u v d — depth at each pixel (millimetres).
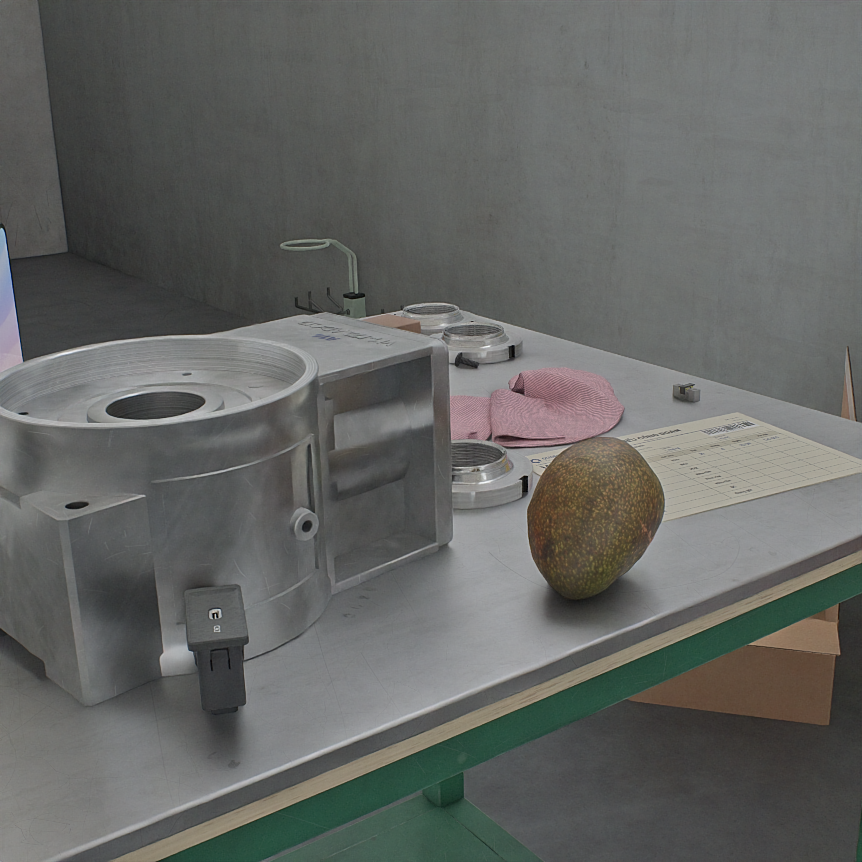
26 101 6126
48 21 5981
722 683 1948
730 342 2731
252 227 4589
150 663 578
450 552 716
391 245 3813
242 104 4449
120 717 552
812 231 2483
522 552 714
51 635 570
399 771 579
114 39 5327
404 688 570
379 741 539
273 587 602
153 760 518
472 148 3366
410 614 642
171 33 4828
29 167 6217
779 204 2538
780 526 739
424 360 684
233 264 4795
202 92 4705
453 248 3540
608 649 614
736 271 2673
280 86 4187
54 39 5962
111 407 637
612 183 2937
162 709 557
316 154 4080
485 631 621
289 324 734
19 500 569
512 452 846
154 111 5127
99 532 543
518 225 3270
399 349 669
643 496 644
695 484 808
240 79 4421
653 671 674
